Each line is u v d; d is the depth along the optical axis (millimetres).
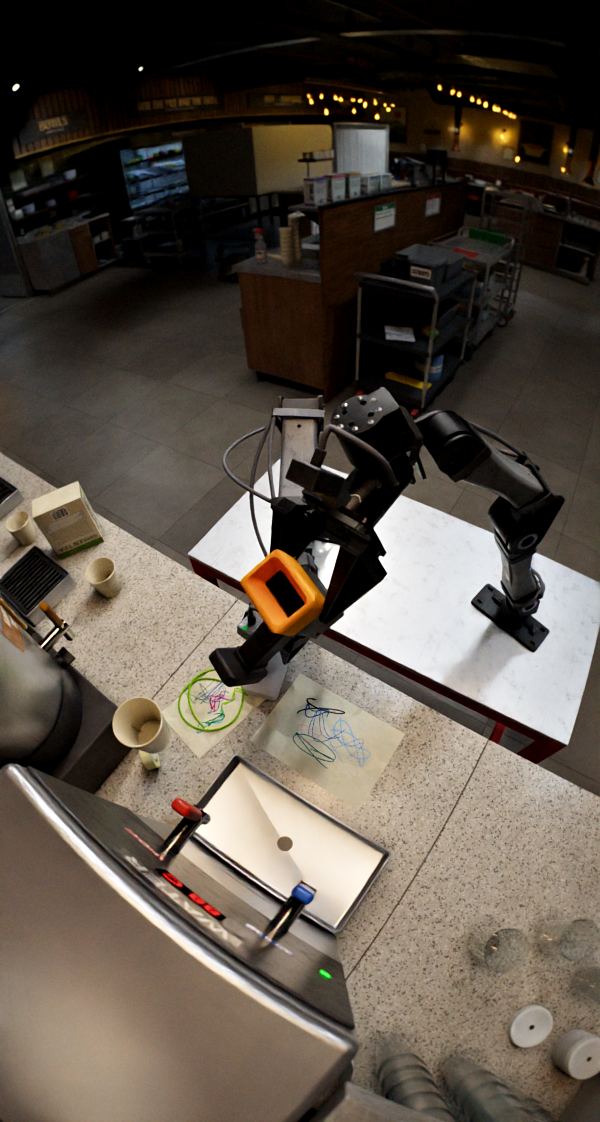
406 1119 151
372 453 441
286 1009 206
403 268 2205
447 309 2743
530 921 587
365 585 505
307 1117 405
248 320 2808
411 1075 443
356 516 473
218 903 354
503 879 639
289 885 659
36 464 2820
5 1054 165
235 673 574
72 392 3378
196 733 834
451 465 508
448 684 904
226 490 2522
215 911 317
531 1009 481
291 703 864
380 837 706
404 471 507
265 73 4475
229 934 276
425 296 2141
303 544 564
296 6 1840
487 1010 501
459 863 666
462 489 2452
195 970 220
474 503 2385
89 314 4537
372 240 2445
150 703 624
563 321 3986
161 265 5533
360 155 4125
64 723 664
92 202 5322
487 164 7388
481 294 2831
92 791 750
